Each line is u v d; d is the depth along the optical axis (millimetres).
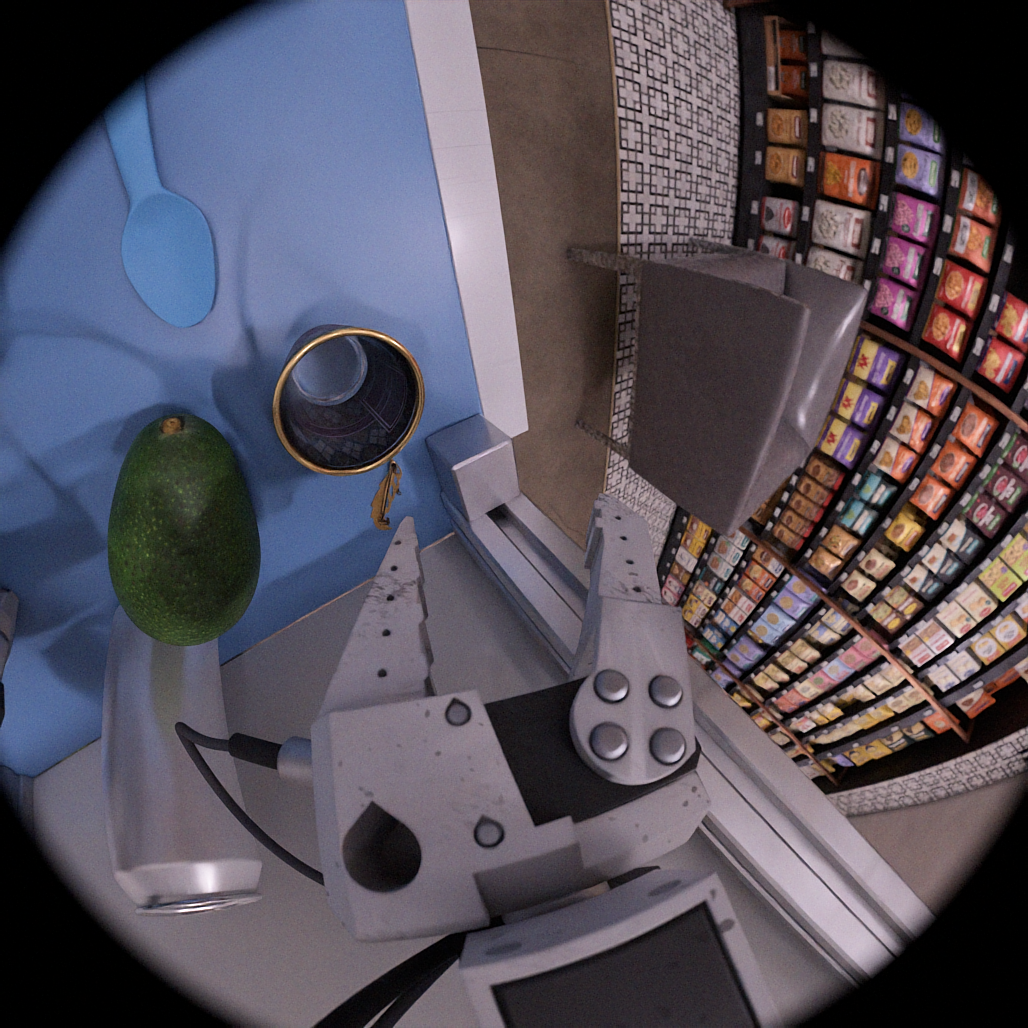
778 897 68
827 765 1904
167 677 108
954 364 800
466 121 102
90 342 71
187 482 90
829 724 1828
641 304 818
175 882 51
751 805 93
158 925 66
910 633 1144
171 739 90
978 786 601
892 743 1305
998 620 671
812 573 1770
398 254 129
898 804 1113
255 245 95
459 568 232
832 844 71
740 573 2172
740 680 2752
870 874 56
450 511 221
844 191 678
